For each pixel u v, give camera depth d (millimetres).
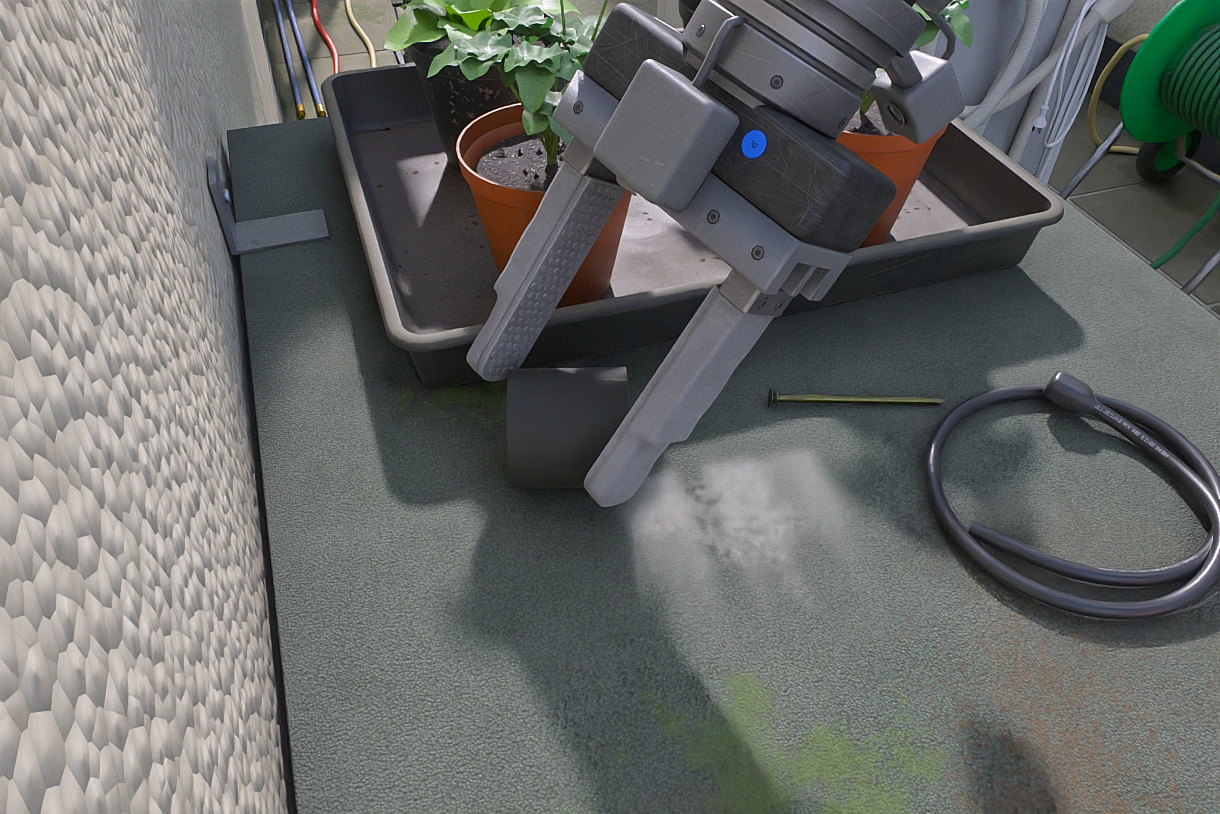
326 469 410
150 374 261
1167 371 463
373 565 373
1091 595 366
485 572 371
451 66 515
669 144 292
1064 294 507
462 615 357
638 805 305
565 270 378
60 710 146
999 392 440
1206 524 393
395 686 335
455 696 332
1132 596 366
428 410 437
